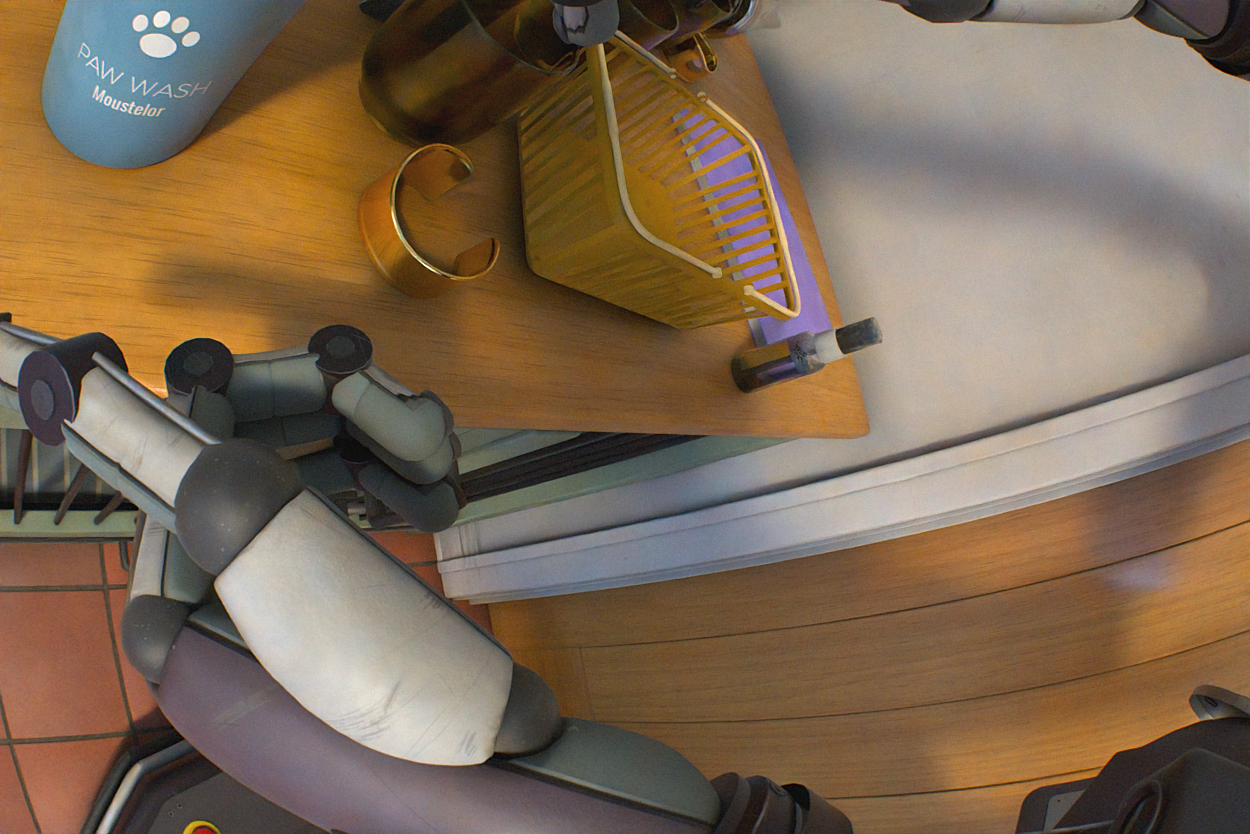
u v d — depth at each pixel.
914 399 0.717
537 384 0.344
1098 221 0.584
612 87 0.491
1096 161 0.581
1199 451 0.533
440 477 0.154
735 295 0.368
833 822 0.105
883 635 0.785
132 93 0.158
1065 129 0.601
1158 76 0.517
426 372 0.292
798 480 0.799
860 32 0.754
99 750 0.618
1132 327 0.563
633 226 0.298
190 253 0.215
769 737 0.869
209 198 0.225
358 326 0.270
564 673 1.096
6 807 0.463
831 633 0.828
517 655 1.164
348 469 0.161
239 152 0.239
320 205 0.267
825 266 0.754
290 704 0.088
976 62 0.662
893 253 0.736
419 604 0.098
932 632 0.747
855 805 0.778
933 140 0.702
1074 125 0.593
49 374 0.083
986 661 0.700
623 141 0.479
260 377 0.128
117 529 0.623
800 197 0.761
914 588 0.767
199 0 0.133
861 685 0.796
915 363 0.718
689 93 0.395
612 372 0.394
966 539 0.732
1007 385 0.652
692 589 0.958
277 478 0.094
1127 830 0.052
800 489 0.773
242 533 0.088
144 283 0.198
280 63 0.262
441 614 0.100
